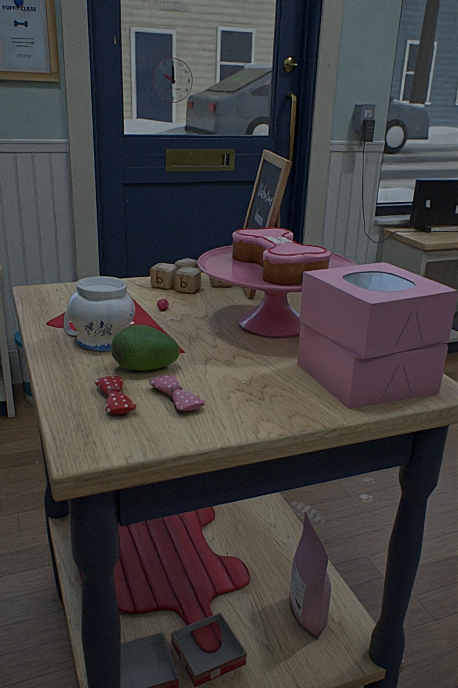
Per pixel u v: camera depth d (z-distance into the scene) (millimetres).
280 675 1068
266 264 986
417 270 2793
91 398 838
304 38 2586
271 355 993
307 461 854
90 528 741
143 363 892
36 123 2263
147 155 2545
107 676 848
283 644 1127
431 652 1433
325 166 2737
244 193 2779
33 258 2439
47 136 2293
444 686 1352
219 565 1293
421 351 848
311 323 900
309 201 2773
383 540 1782
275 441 768
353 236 2950
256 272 1044
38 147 2291
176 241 2746
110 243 2626
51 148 2309
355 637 1148
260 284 982
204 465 741
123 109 2452
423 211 2894
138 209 2630
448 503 1953
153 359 894
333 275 886
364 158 2814
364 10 2556
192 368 937
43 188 2356
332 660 1100
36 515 1826
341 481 2040
